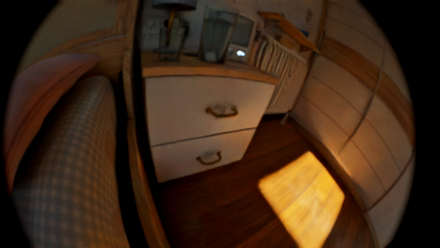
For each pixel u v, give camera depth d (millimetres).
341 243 416
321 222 576
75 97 173
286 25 529
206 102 390
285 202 686
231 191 699
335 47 656
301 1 449
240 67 403
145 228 189
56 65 86
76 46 198
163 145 427
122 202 245
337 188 818
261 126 1258
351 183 771
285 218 605
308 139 1291
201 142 503
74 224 61
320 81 986
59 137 99
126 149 370
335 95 875
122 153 356
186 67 282
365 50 332
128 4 204
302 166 951
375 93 413
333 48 684
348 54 555
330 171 976
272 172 849
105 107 235
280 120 1471
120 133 374
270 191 734
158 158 455
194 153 528
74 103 156
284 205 670
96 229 85
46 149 76
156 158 450
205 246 466
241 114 497
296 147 1132
